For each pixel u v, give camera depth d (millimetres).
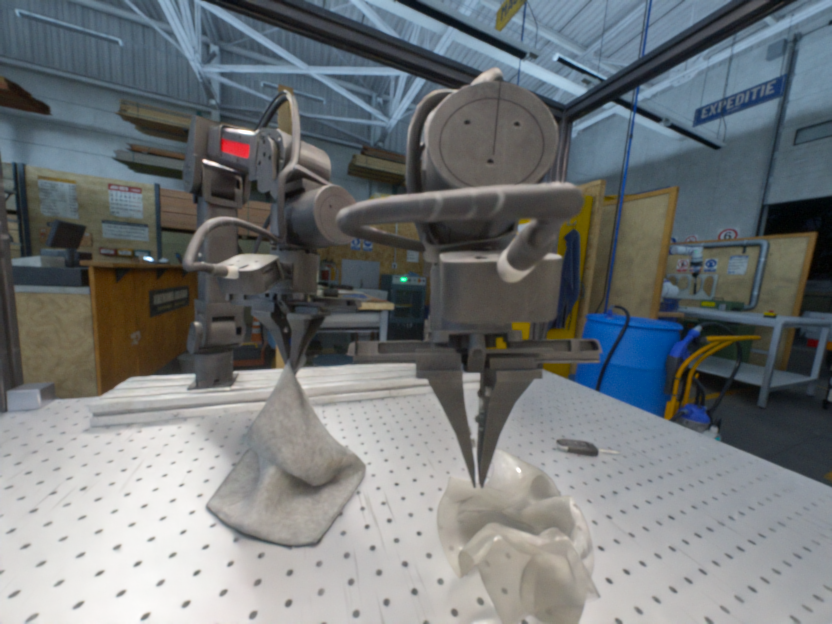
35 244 3113
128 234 3395
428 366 178
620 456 467
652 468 440
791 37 6971
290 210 306
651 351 1622
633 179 10202
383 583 250
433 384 173
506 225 164
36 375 1626
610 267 3030
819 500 393
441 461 425
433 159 132
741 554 302
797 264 3951
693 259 3534
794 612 249
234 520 289
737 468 455
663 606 247
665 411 1634
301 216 294
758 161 7441
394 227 4589
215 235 486
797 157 6822
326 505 327
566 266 2366
